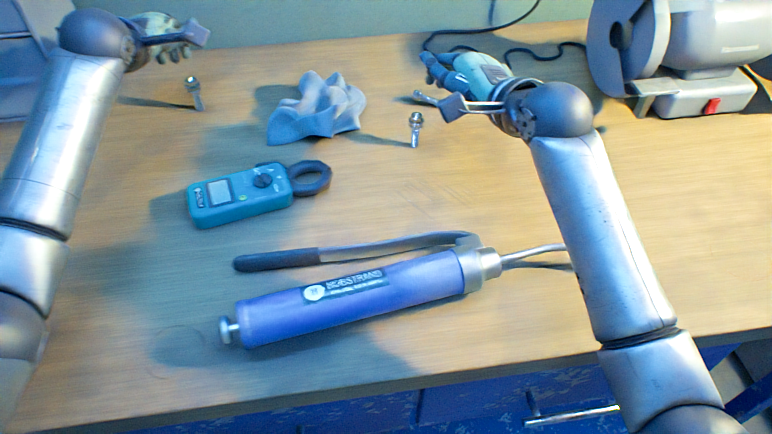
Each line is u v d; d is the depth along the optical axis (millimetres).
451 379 608
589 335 618
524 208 744
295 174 763
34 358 448
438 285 610
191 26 596
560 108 496
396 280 603
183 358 600
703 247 700
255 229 719
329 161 804
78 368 592
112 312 638
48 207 488
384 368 592
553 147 498
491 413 744
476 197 757
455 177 782
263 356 601
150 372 589
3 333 424
